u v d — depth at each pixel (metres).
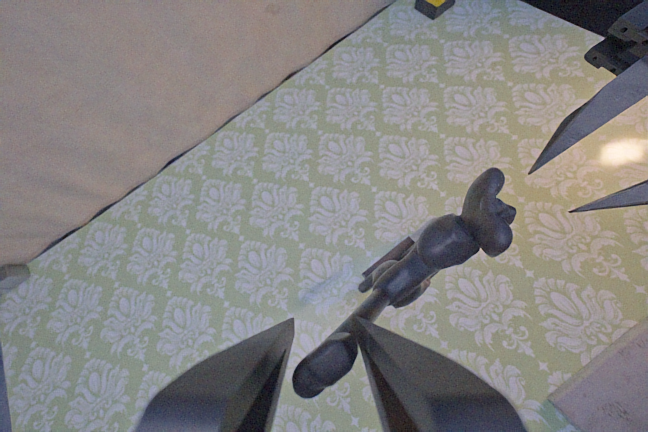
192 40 0.446
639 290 0.383
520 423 0.055
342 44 0.642
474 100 0.527
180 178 0.595
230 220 0.536
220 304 0.482
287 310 0.458
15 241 0.547
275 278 0.480
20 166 0.443
